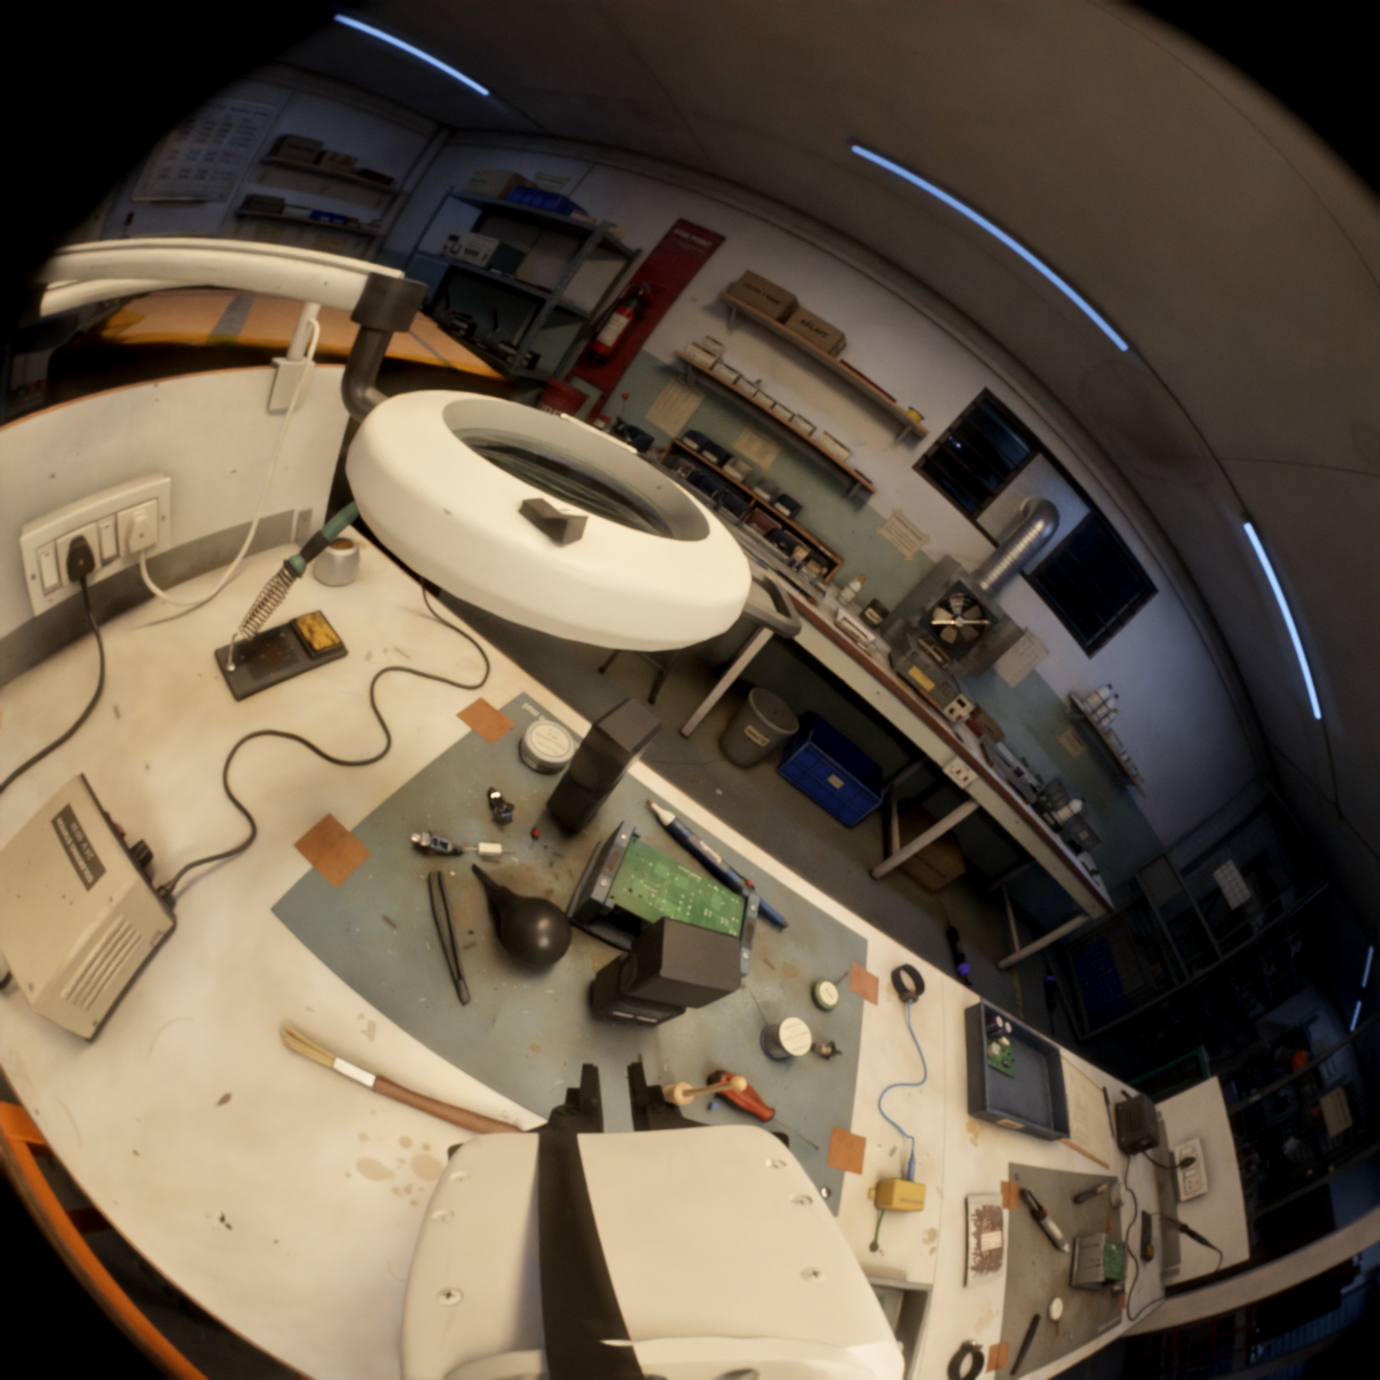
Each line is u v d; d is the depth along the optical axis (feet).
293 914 0.823
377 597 1.633
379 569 1.727
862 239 4.194
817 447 5.971
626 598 0.445
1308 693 3.706
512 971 1.152
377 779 1.227
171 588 0.878
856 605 7.429
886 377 5.563
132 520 0.503
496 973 1.119
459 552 0.357
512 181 3.414
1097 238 1.593
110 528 0.437
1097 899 6.601
